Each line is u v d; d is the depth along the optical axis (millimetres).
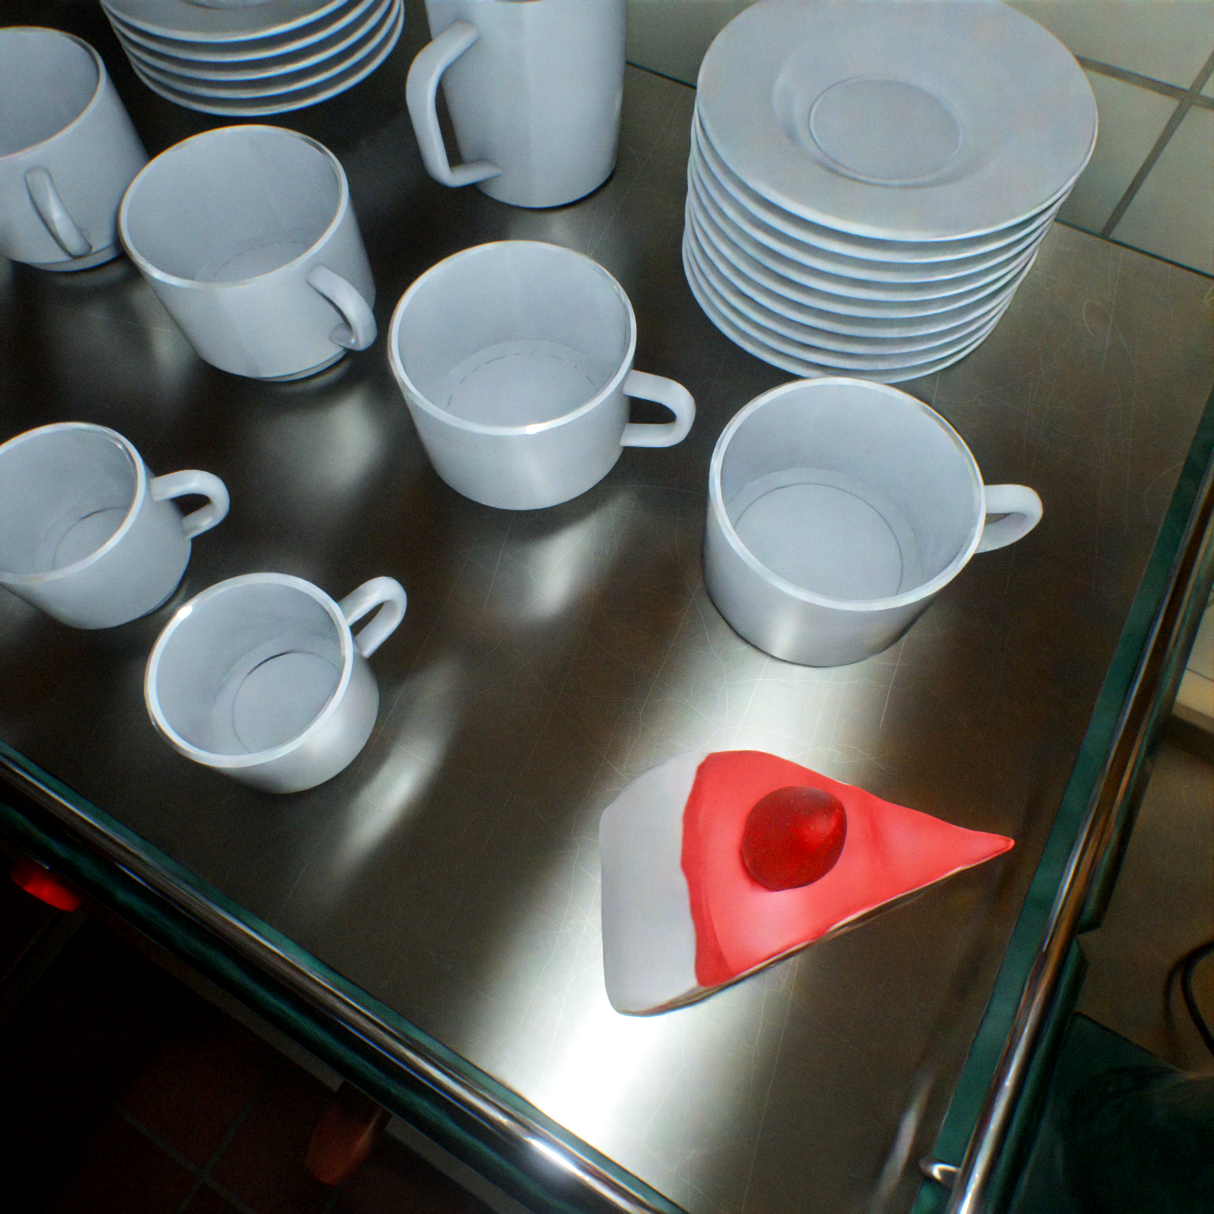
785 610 270
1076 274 394
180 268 367
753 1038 266
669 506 345
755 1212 247
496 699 312
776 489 330
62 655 321
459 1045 266
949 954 275
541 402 348
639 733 307
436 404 348
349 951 278
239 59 396
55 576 276
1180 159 416
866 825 228
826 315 326
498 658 319
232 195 369
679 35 498
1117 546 336
